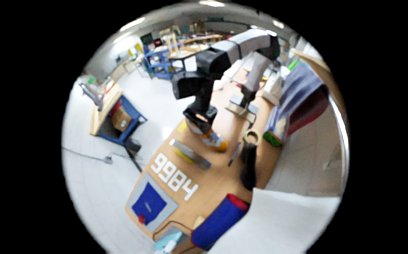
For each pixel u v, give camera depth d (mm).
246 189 374
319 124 142
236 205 212
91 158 313
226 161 414
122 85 2038
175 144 282
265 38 60
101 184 301
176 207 350
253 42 85
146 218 321
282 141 335
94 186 213
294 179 213
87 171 201
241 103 459
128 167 871
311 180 125
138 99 1556
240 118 471
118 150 908
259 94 528
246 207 208
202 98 230
